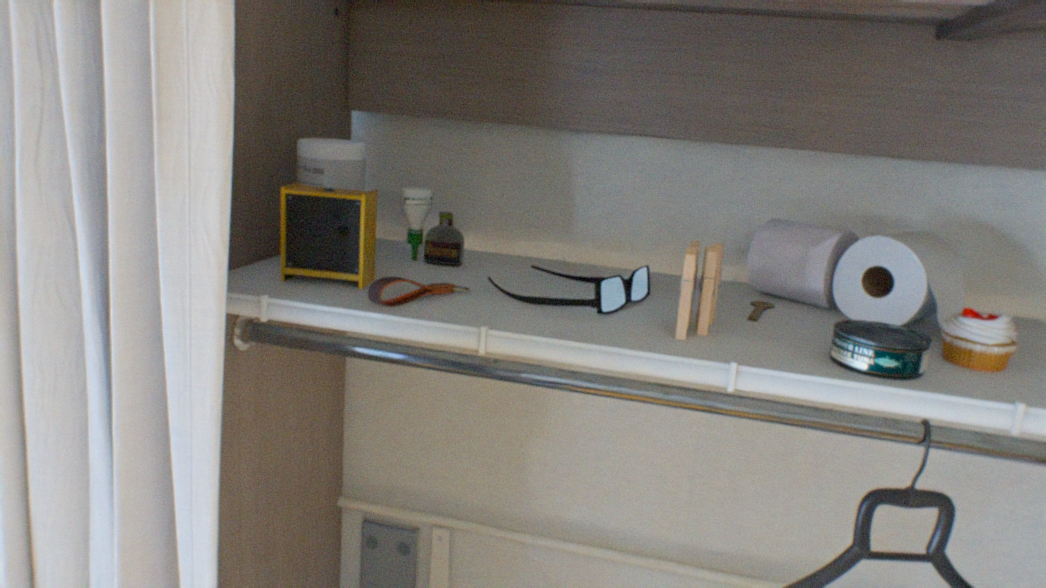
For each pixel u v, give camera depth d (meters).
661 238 1.156
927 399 0.715
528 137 1.170
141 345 0.518
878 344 0.734
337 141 1.013
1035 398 0.720
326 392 1.248
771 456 1.185
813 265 0.960
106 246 0.525
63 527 0.560
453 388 1.283
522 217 1.198
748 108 1.061
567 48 1.100
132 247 0.500
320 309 0.839
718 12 1.045
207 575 0.531
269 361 1.072
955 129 1.009
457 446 1.303
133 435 0.525
